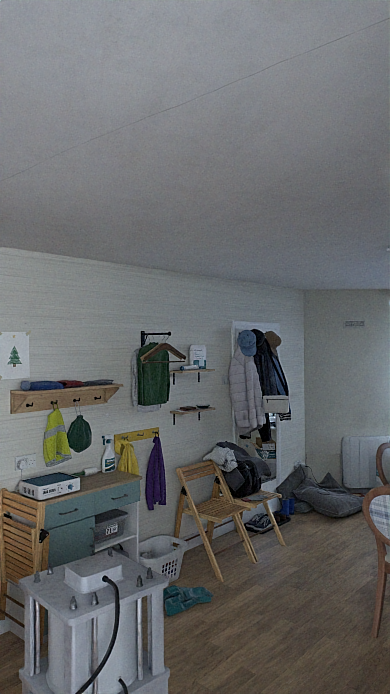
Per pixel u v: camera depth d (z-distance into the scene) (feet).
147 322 13.684
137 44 3.538
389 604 11.631
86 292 12.232
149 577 6.796
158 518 13.948
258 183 6.605
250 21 3.300
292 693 8.719
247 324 16.893
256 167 6.007
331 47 3.599
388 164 5.961
